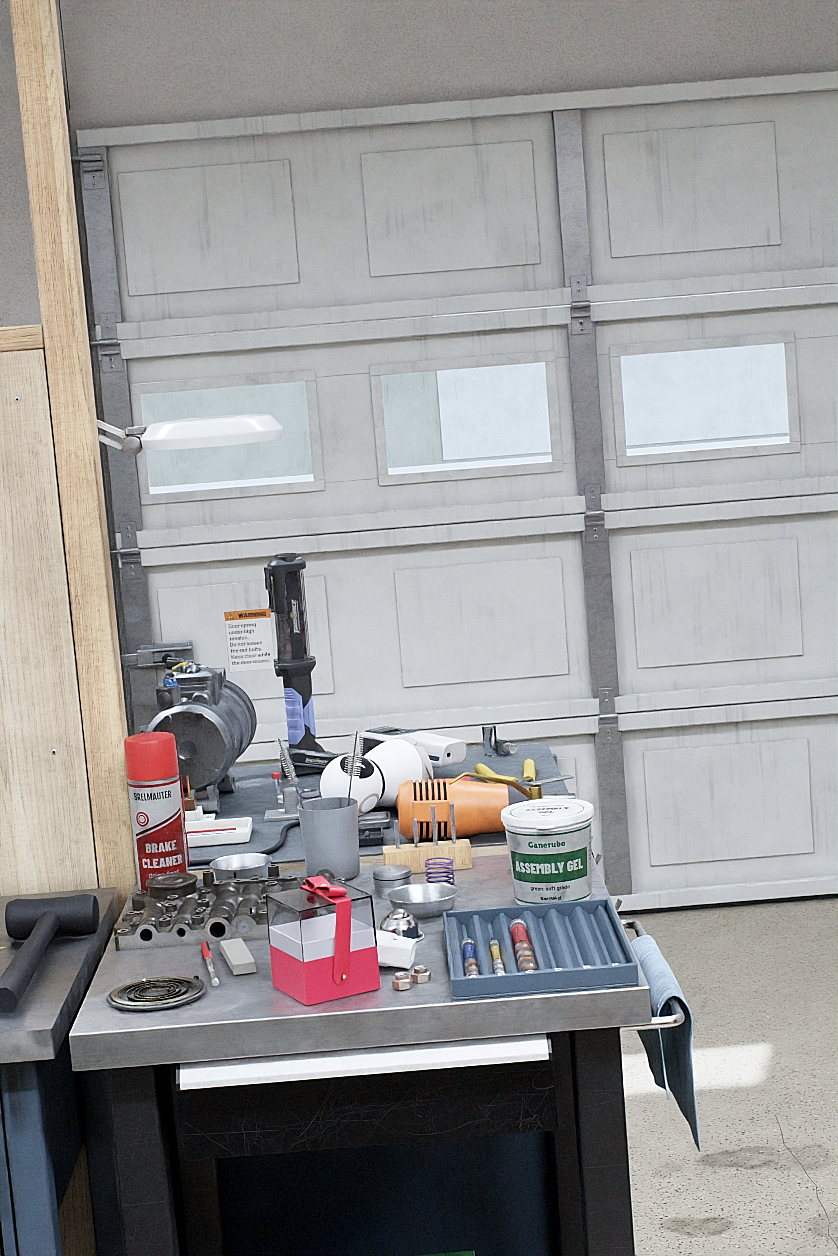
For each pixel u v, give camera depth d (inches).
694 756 218.56
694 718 216.95
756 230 211.35
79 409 103.15
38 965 93.13
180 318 210.35
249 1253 114.49
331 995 84.74
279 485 213.57
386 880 100.08
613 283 212.02
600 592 214.92
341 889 85.05
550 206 210.92
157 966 91.53
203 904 97.10
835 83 208.60
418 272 211.24
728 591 216.25
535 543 215.42
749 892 219.50
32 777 105.66
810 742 218.89
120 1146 85.10
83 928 96.98
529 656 216.78
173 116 209.99
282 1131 84.74
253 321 210.49
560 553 215.62
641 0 209.37
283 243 210.61
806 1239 140.17
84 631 104.64
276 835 114.36
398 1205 114.29
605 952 87.59
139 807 102.59
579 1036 84.86
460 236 210.86
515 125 209.83
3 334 102.59
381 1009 83.35
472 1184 114.21
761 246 211.83
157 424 107.68
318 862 103.10
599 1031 84.85
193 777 120.91
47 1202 86.13
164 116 209.97
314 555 215.13
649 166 210.33
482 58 209.83
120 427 211.64
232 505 214.03
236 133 208.10
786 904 219.22
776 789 219.20
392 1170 114.01
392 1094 84.63
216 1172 105.24
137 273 210.71
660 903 219.47
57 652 104.83
